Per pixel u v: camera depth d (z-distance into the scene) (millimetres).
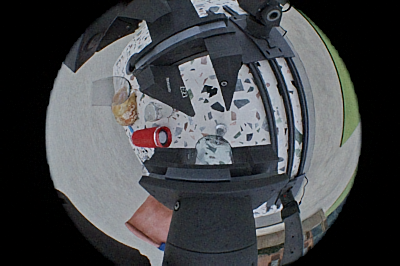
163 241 159
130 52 245
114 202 262
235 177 51
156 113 202
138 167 545
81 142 180
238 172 54
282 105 186
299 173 203
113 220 174
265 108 200
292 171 228
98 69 240
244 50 147
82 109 187
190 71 229
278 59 139
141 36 199
